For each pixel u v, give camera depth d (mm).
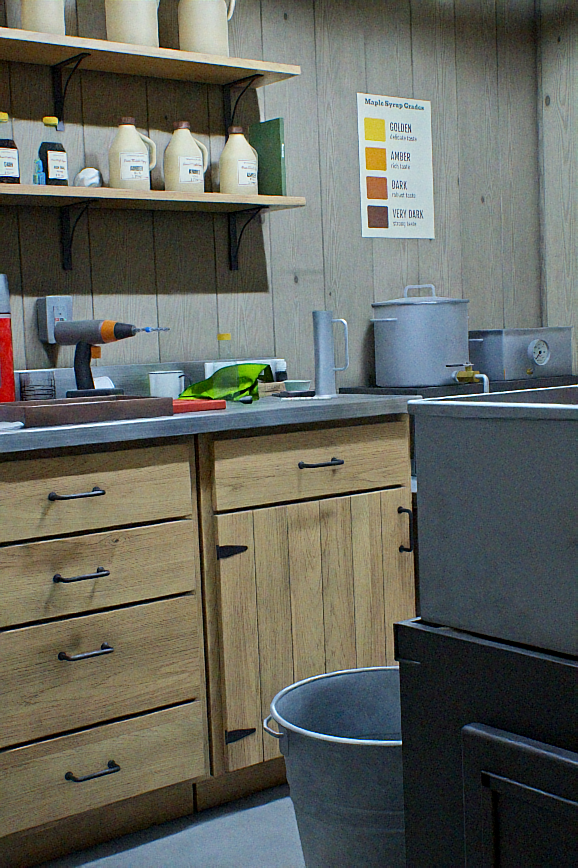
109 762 2462
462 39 3811
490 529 1021
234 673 2649
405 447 2936
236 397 3009
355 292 3582
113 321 2789
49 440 2330
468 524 1041
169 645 2542
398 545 2936
